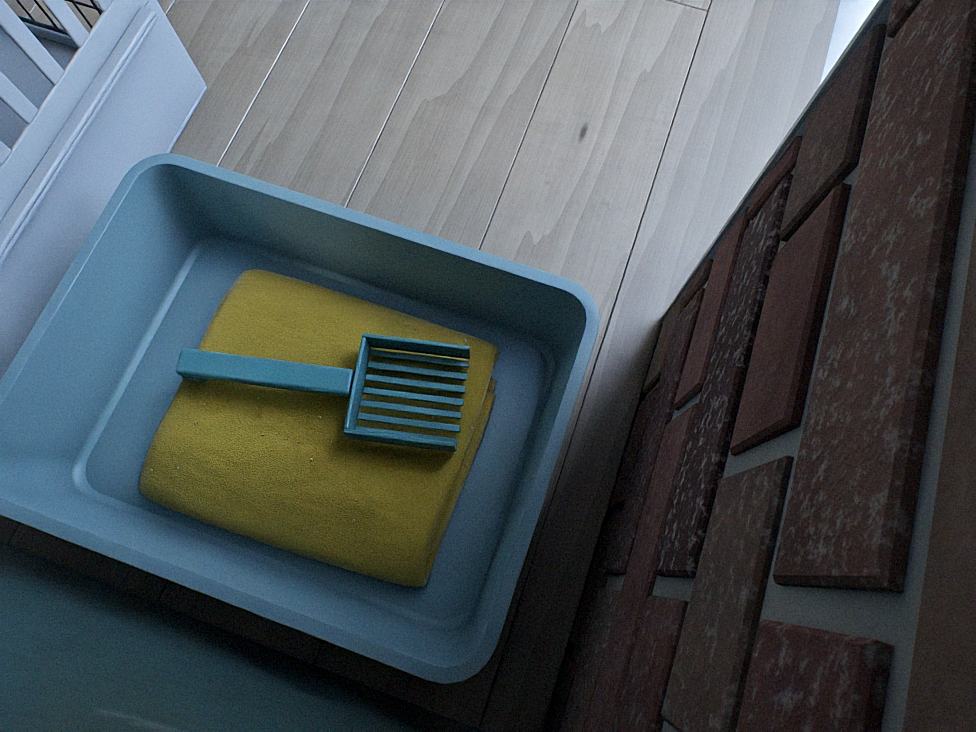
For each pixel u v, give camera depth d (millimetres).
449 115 721
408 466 565
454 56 745
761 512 234
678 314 577
